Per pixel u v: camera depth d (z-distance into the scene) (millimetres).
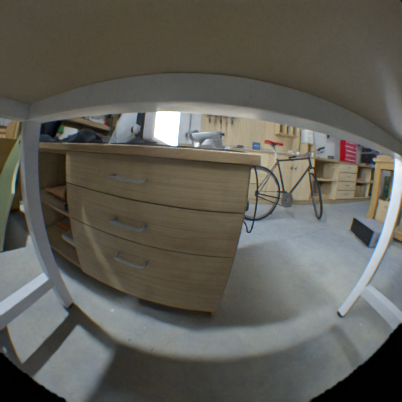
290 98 153
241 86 160
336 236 789
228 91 162
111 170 373
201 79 165
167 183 350
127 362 124
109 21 72
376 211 639
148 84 172
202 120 2534
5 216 347
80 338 146
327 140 2156
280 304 362
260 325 282
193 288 350
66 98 189
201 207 340
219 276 337
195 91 166
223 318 350
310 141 2019
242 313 363
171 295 363
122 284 392
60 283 261
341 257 509
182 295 357
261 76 147
